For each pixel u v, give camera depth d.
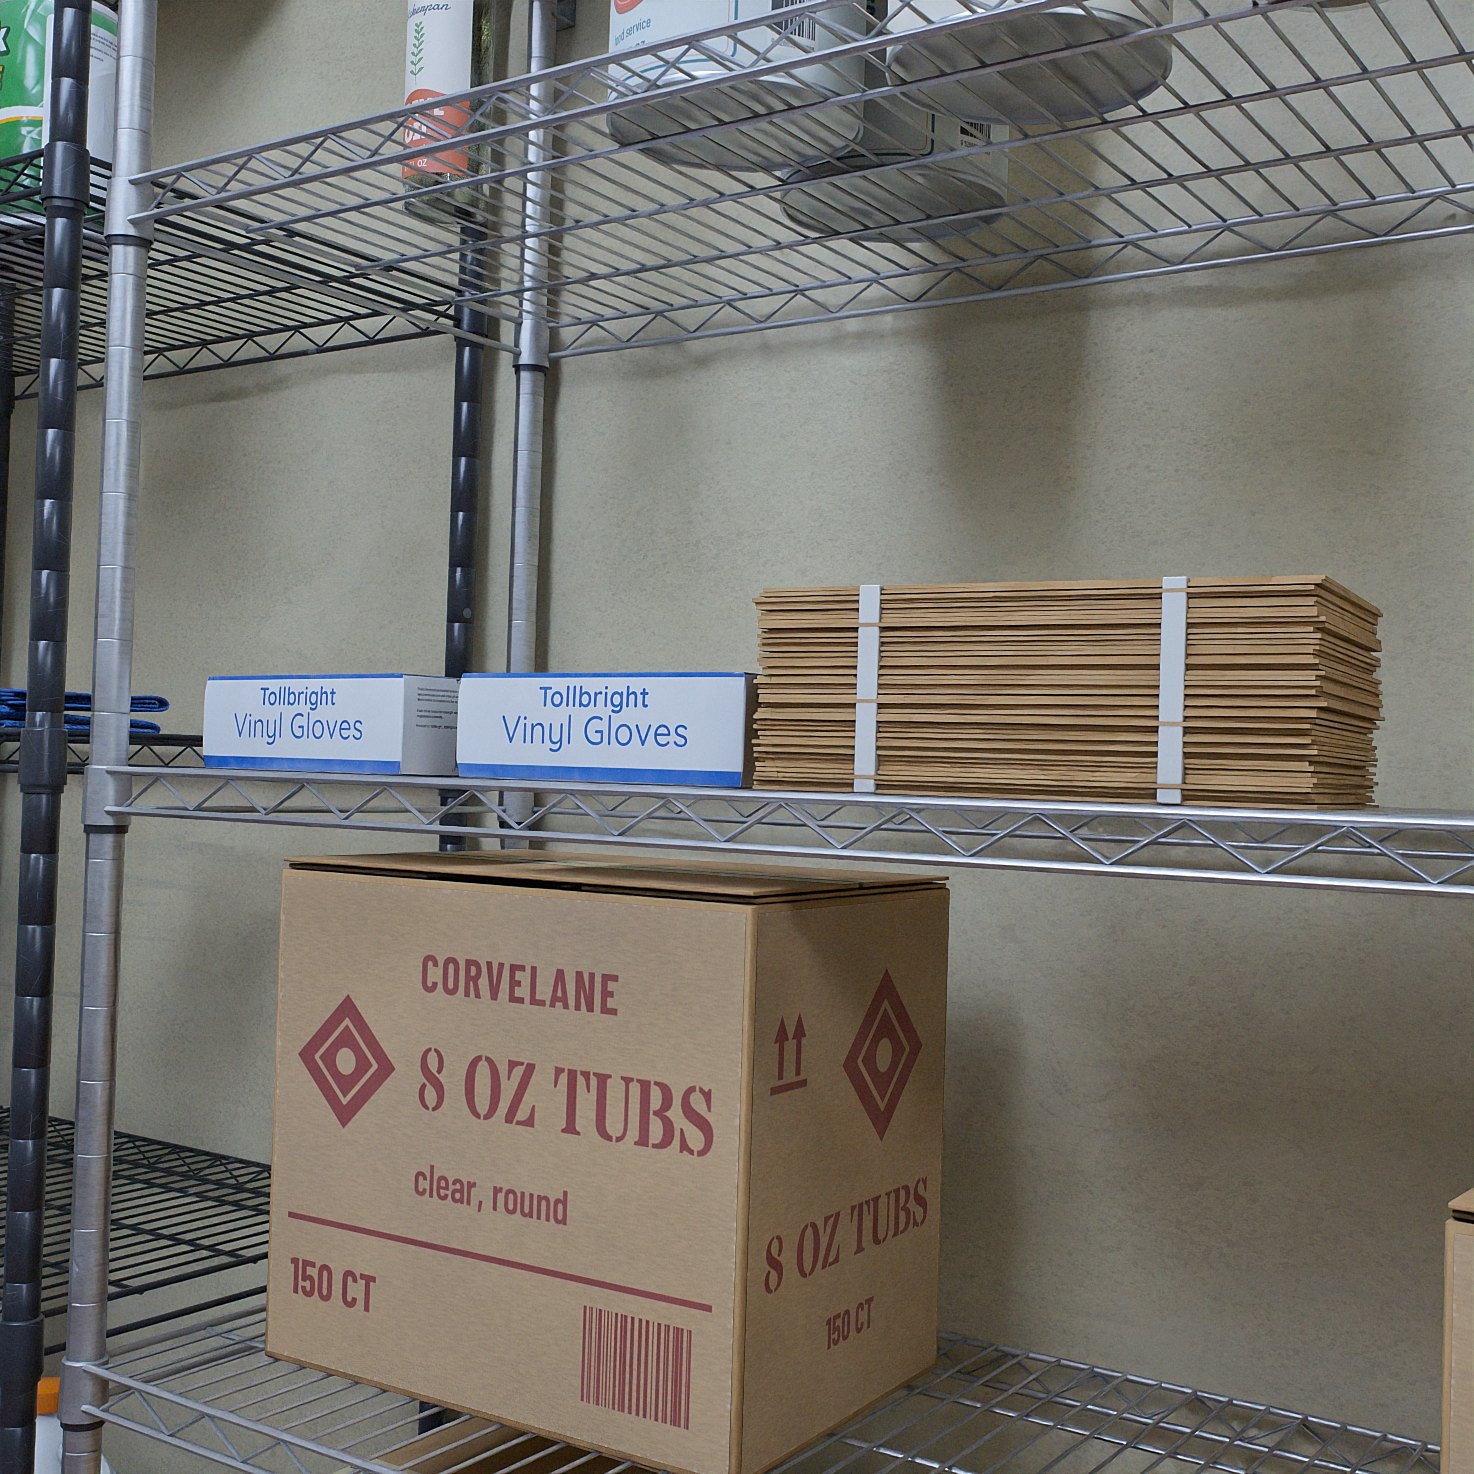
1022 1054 1.308
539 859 1.282
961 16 0.916
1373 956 1.169
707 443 1.489
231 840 1.808
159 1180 1.853
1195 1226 1.230
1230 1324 1.214
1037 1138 1.299
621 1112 1.058
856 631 0.937
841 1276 1.110
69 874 1.958
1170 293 1.264
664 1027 1.044
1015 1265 1.305
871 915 1.136
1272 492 1.217
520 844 1.545
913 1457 1.078
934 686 0.913
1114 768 0.868
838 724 0.940
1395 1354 1.152
